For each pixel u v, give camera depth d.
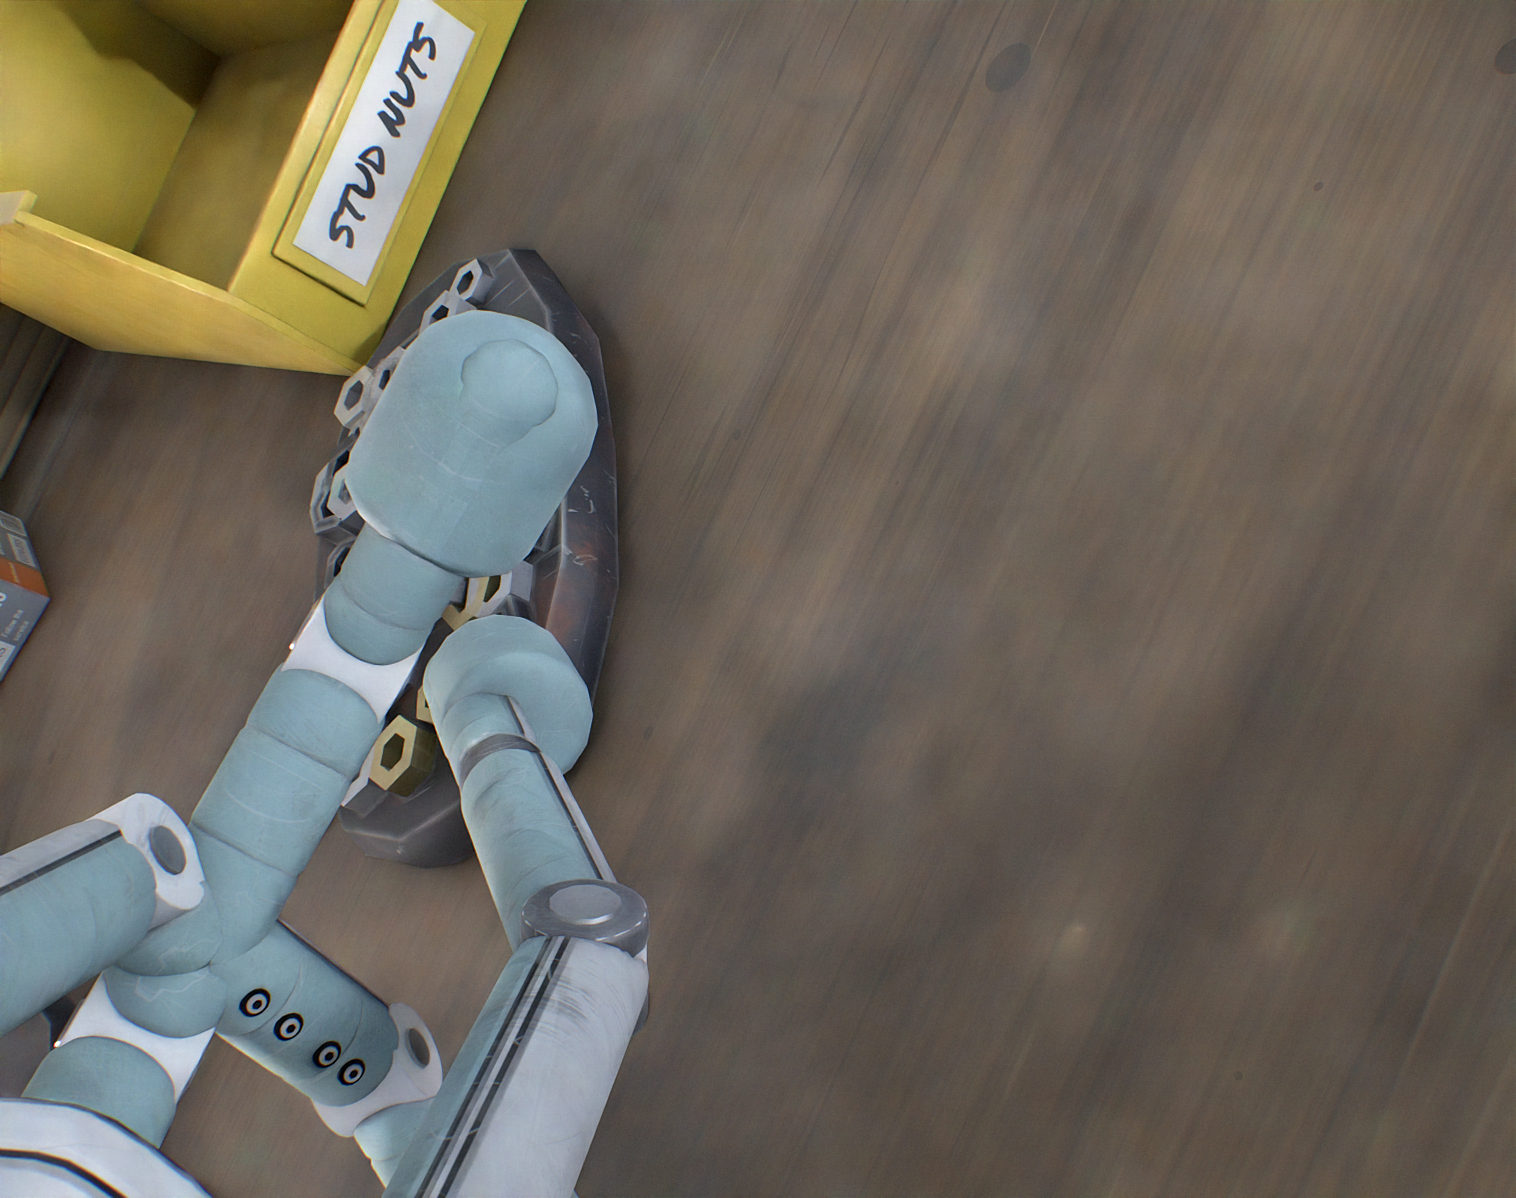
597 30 0.408
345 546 0.362
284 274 0.409
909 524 0.274
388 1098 0.217
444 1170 0.147
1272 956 0.205
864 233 0.309
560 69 0.414
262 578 0.426
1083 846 0.229
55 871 0.166
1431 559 0.209
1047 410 0.263
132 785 0.435
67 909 0.163
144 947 0.186
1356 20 0.248
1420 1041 0.189
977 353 0.278
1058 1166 0.215
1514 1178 0.178
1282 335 0.237
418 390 0.186
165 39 0.566
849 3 0.339
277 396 0.459
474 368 0.183
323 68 0.510
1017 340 0.273
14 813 0.480
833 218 0.317
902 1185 0.230
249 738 0.196
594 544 0.319
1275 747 0.215
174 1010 0.190
